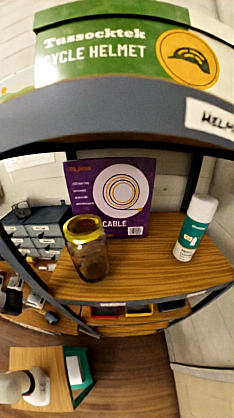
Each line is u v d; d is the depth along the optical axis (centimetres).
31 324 41.8
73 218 22.3
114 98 5.6
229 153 26.6
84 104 5.7
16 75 19.9
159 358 75.0
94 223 21.5
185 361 51.7
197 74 7.5
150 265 31.6
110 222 36.9
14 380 12.9
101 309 48.9
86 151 43.5
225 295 38.8
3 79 18.9
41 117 5.9
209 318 45.1
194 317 58.1
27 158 42.2
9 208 56.1
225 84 7.3
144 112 6.2
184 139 25.3
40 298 52.3
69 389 26.3
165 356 75.7
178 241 31.4
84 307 50.3
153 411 30.6
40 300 51.6
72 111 5.9
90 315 42.8
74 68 7.7
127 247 37.8
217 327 37.7
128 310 48.4
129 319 45.7
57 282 26.9
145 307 49.6
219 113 5.5
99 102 5.7
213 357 31.6
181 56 6.3
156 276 28.6
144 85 5.1
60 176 48.7
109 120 6.5
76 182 29.1
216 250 34.4
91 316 42.8
